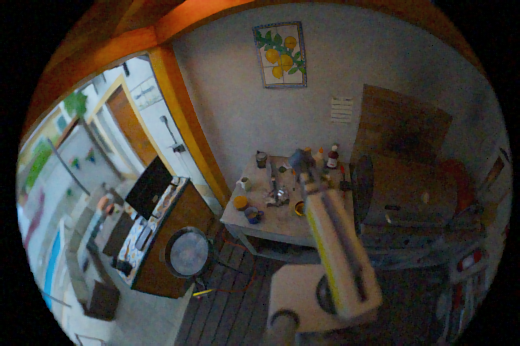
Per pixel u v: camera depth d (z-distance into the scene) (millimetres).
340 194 1003
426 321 500
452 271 619
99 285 934
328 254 319
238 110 1119
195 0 328
